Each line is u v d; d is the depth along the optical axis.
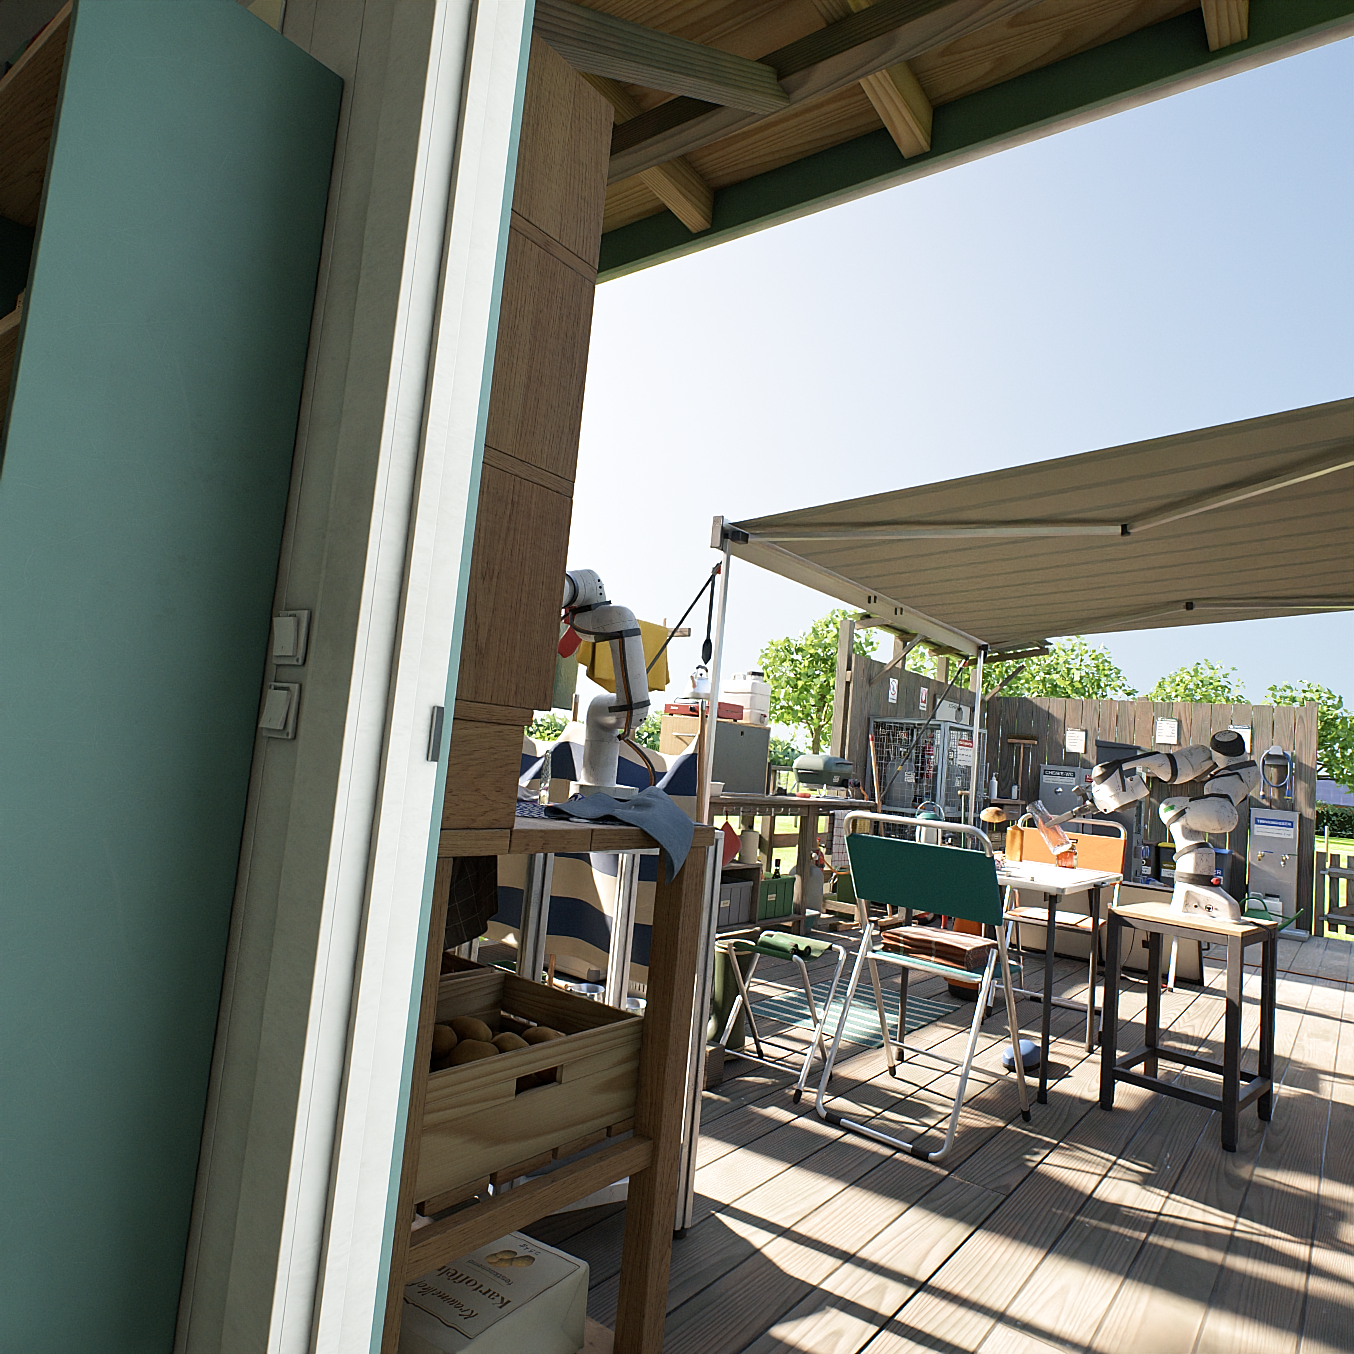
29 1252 0.843
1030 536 3.467
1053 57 1.842
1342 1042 4.050
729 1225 1.966
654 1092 1.395
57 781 0.855
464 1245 1.096
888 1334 1.635
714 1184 2.148
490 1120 1.183
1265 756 7.809
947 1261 1.907
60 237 0.849
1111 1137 2.673
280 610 1.013
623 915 2.248
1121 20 1.742
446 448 0.972
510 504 1.113
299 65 1.033
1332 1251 2.100
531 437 1.139
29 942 0.839
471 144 0.976
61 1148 0.863
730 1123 2.517
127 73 0.892
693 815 2.929
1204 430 2.492
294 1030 0.868
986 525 3.359
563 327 1.180
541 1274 1.359
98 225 0.874
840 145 2.152
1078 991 4.589
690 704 4.836
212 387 0.962
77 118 0.858
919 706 8.074
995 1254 1.947
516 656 1.125
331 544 0.939
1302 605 4.332
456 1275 1.342
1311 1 1.580
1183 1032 3.967
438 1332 1.219
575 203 1.194
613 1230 1.902
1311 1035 4.126
